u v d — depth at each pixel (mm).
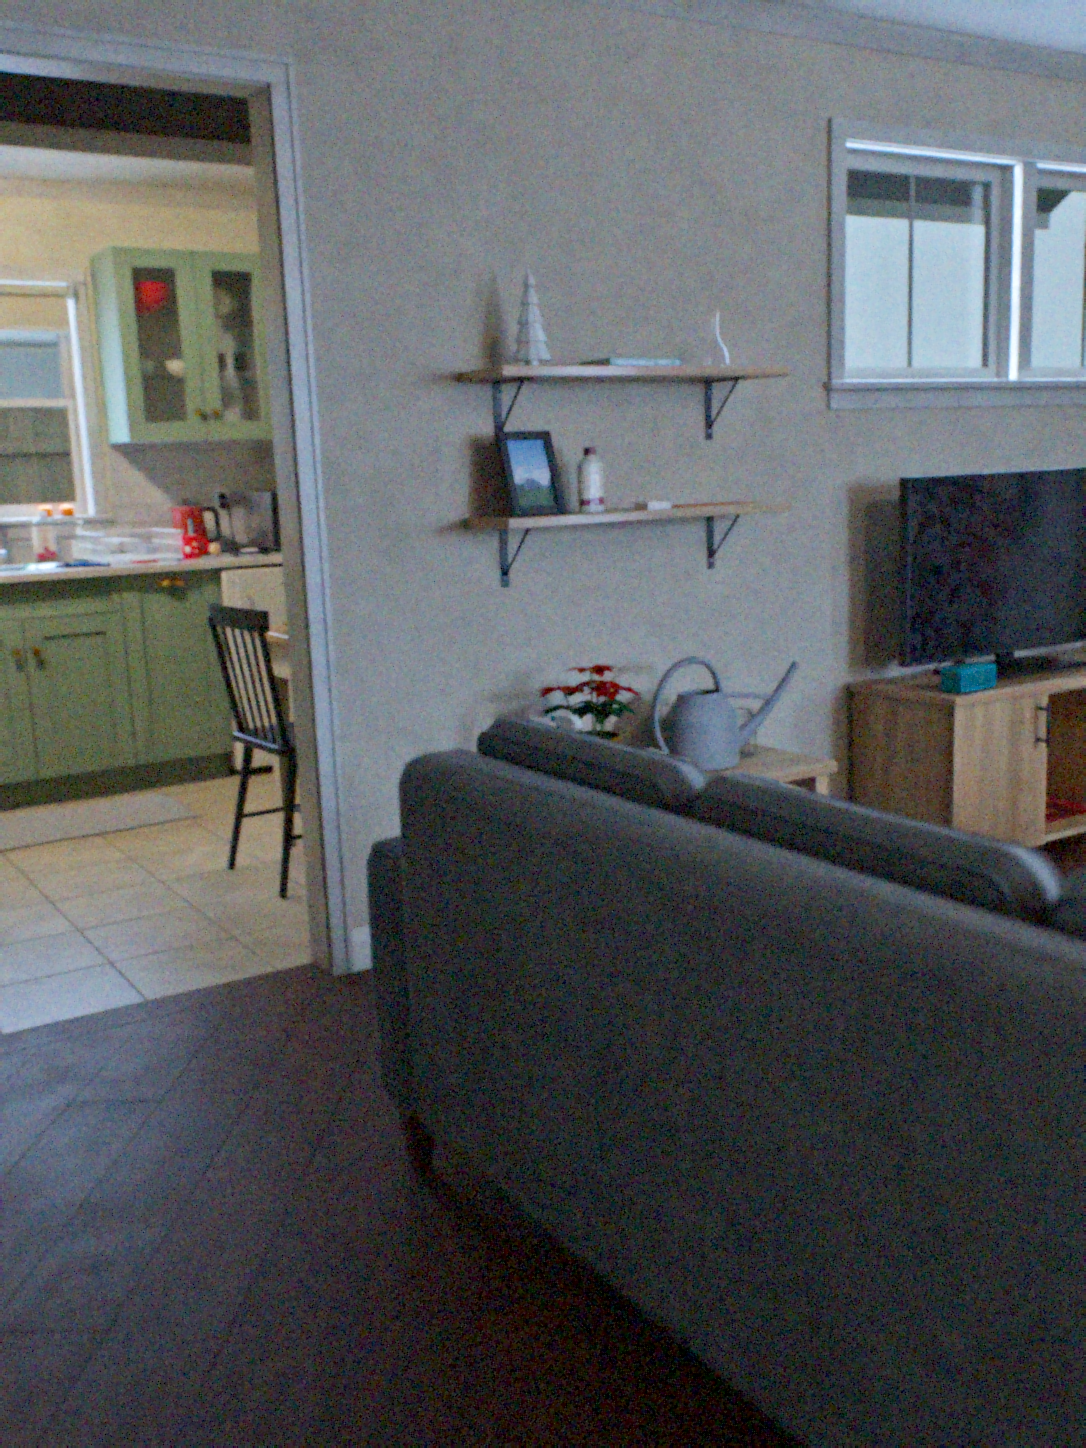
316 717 3415
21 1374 2013
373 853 2429
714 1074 1623
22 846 4901
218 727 5822
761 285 3974
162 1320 2126
